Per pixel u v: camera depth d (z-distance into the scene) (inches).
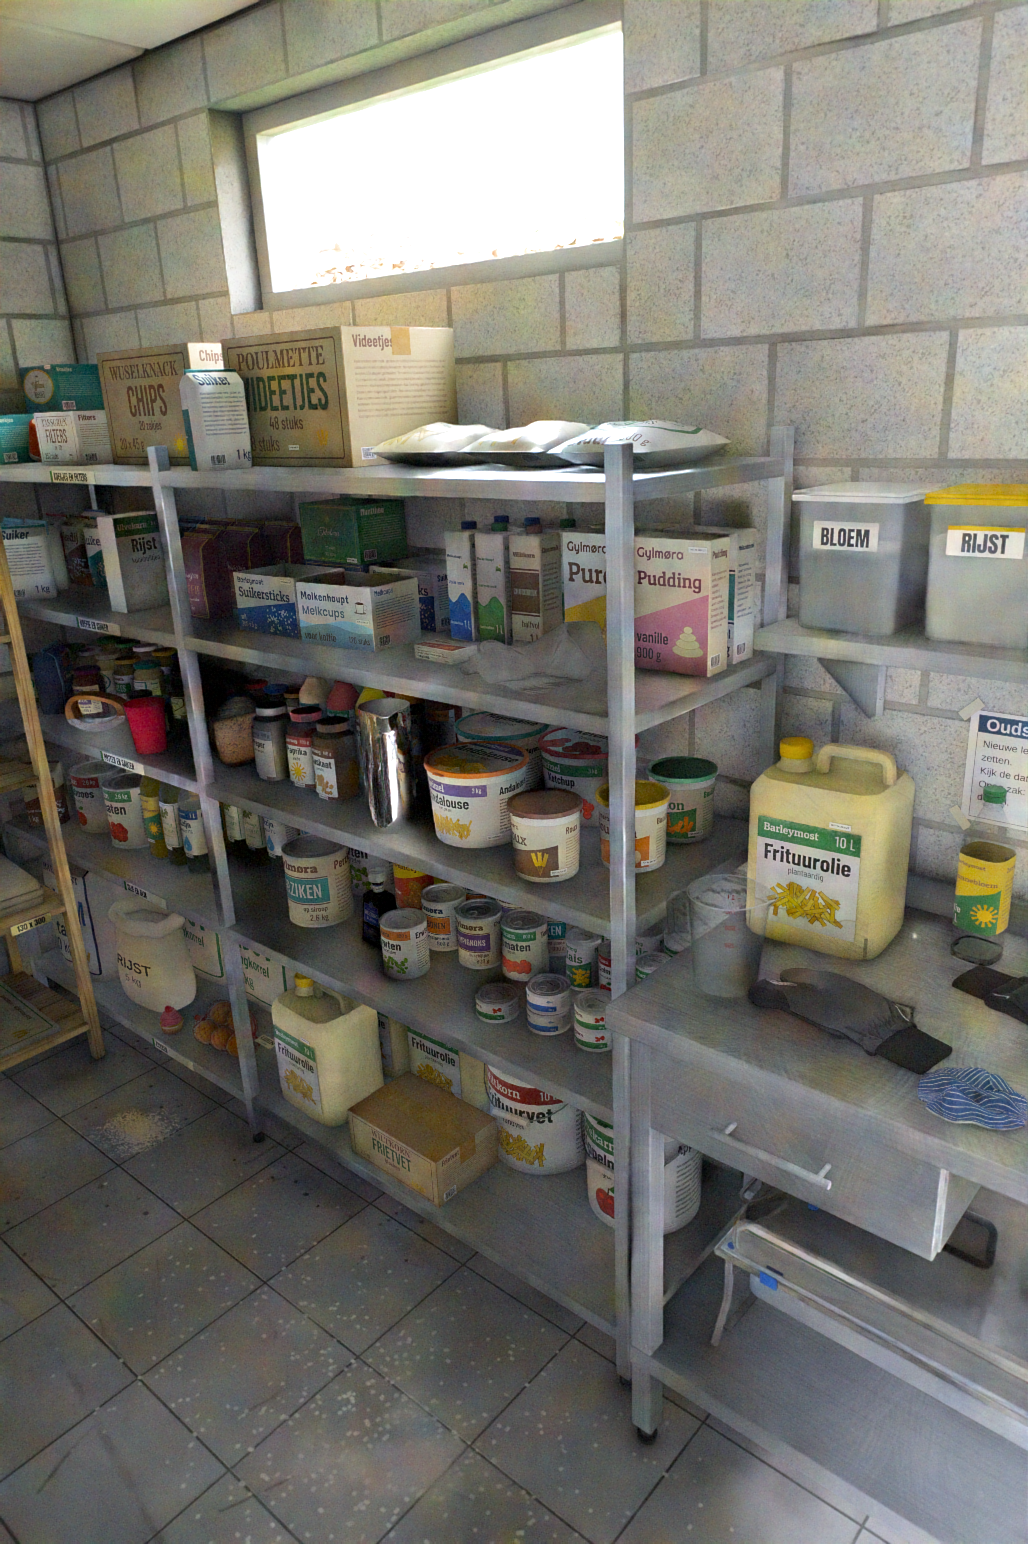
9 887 113.89
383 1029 105.71
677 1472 72.85
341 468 79.42
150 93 103.73
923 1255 54.26
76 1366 82.93
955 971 65.48
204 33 96.73
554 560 77.72
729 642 72.63
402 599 82.35
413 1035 101.98
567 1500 71.31
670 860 75.09
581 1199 90.20
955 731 69.44
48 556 110.43
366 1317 86.26
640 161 72.65
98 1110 113.38
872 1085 55.18
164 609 102.36
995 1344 58.24
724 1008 62.61
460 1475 73.27
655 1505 70.75
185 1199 100.05
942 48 59.21
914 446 66.15
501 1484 72.54
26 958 134.94
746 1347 71.92
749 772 80.65
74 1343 85.00
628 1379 78.32
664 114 70.62
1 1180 103.57
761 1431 66.37
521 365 83.88
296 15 88.93
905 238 63.13
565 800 72.95
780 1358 71.00
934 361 63.98
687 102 69.39
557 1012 79.83
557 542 77.64
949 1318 59.94
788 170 66.51
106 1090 116.69
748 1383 69.31
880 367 66.12
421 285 93.31
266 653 82.62
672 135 70.66
